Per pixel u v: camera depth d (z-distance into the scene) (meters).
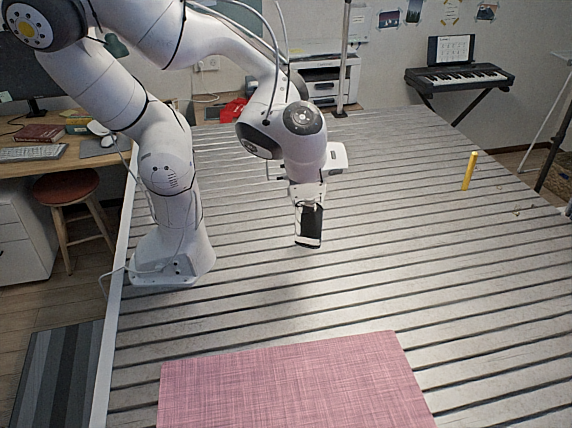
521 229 1.158
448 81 2.382
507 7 2.597
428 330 0.881
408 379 0.786
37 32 0.568
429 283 0.992
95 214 2.139
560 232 1.146
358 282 0.997
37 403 1.636
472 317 0.922
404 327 0.888
